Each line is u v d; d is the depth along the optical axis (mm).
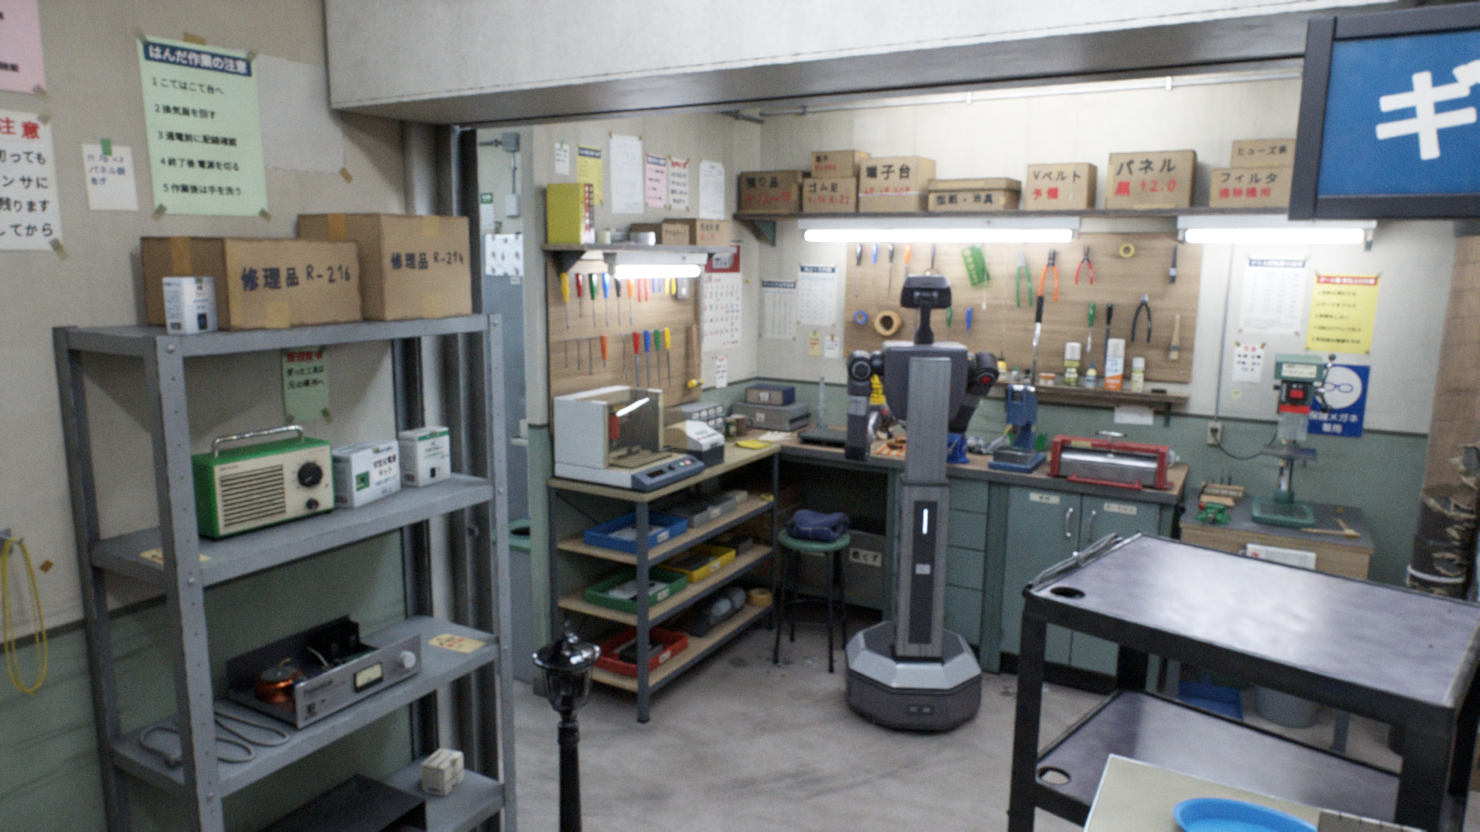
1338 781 1845
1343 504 3581
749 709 3485
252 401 1797
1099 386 3966
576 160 3421
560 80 1562
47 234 1470
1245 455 3726
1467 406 2979
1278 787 1821
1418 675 1452
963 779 3036
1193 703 3569
